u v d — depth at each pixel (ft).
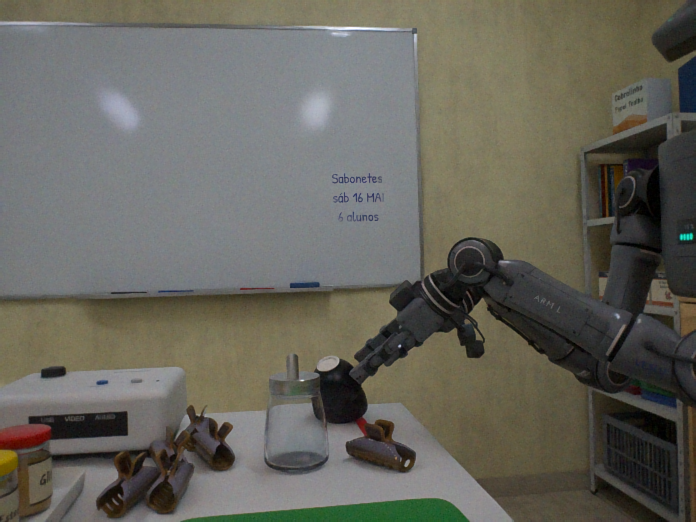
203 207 7.843
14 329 7.567
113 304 7.725
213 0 7.955
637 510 7.685
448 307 2.687
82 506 1.993
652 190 3.427
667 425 8.285
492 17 8.440
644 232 3.532
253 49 7.961
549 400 8.444
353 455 2.421
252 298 7.950
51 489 1.967
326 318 8.069
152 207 7.761
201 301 7.866
